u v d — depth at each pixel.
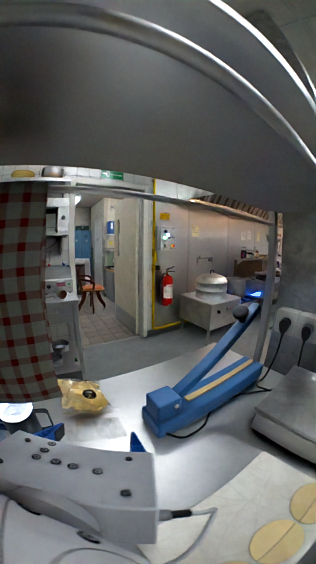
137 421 0.430
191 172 0.310
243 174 0.291
